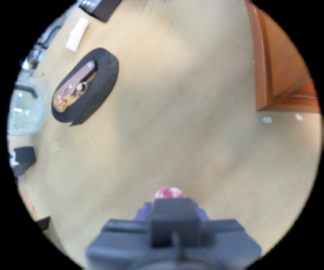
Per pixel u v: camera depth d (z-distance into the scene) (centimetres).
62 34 32.5
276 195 16.1
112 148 25.0
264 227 16.4
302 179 15.0
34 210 36.3
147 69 22.9
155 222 7.6
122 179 24.1
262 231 16.4
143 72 23.1
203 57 19.7
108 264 6.6
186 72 20.6
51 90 32.3
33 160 33.4
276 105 13.3
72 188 28.8
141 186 22.8
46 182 32.7
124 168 24.0
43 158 33.1
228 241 7.9
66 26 32.1
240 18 17.8
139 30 23.7
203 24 19.8
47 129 32.5
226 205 18.3
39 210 34.9
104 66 21.9
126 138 24.0
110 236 8.5
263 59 13.6
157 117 22.1
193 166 20.0
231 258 6.6
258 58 15.3
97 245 7.4
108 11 24.6
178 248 5.8
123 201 24.0
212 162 19.1
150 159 22.3
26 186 37.9
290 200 15.4
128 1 24.9
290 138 15.8
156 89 22.2
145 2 23.5
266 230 16.2
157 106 22.1
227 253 6.8
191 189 20.0
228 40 18.5
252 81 17.5
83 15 29.8
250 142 17.5
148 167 22.4
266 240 16.1
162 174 21.6
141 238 8.5
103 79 22.0
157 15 22.5
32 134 35.6
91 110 24.6
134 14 24.2
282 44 9.9
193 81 20.2
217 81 19.0
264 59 13.5
